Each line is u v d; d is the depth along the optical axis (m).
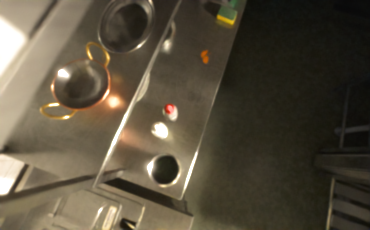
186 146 0.755
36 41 0.179
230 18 0.894
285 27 1.973
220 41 0.895
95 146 0.479
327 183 1.564
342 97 1.783
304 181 1.561
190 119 0.786
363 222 1.495
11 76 0.167
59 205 0.672
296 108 1.733
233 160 1.583
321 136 1.671
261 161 1.590
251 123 1.676
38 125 0.487
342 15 2.048
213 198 1.497
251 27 1.955
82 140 0.481
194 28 0.908
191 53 0.871
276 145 1.632
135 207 0.682
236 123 1.671
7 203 0.232
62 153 0.471
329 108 1.747
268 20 1.989
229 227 1.446
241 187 1.528
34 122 0.489
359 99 1.784
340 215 1.448
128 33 0.571
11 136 0.477
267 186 1.538
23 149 0.469
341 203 1.433
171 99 0.806
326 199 1.530
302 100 1.757
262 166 1.580
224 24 0.922
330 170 1.504
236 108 1.709
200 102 0.808
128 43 0.562
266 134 1.655
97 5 0.596
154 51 0.560
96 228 0.648
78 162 0.467
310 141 1.655
